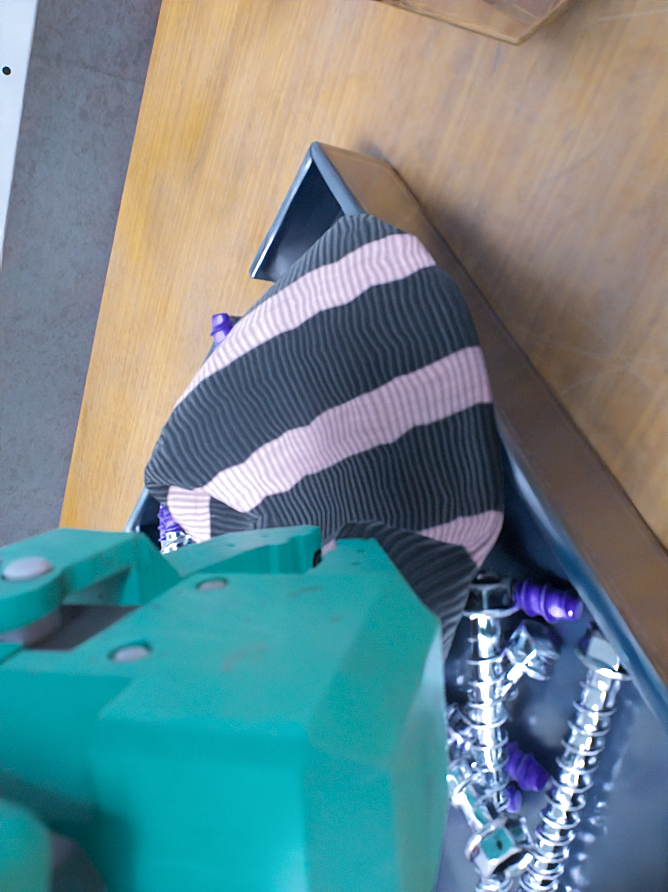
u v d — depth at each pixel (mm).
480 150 186
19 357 602
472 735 158
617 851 142
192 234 322
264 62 272
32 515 691
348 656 71
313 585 91
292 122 257
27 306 583
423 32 203
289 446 180
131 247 381
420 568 140
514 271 177
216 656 73
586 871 148
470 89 189
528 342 174
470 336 150
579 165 162
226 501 189
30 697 70
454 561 137
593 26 159
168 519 261
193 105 321
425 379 156
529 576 160
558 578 154
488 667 146
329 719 61
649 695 119
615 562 134
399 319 161
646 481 150
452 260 187
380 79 218
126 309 386
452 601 138
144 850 61
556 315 168
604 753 145
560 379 167
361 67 225
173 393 338
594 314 159
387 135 215
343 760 59
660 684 119
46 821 63
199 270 316
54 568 95
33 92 503
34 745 68
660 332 147
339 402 169
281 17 263
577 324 163
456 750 150
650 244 149
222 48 299
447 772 94
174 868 61
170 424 184
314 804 58
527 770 153
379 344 163
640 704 139
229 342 182
